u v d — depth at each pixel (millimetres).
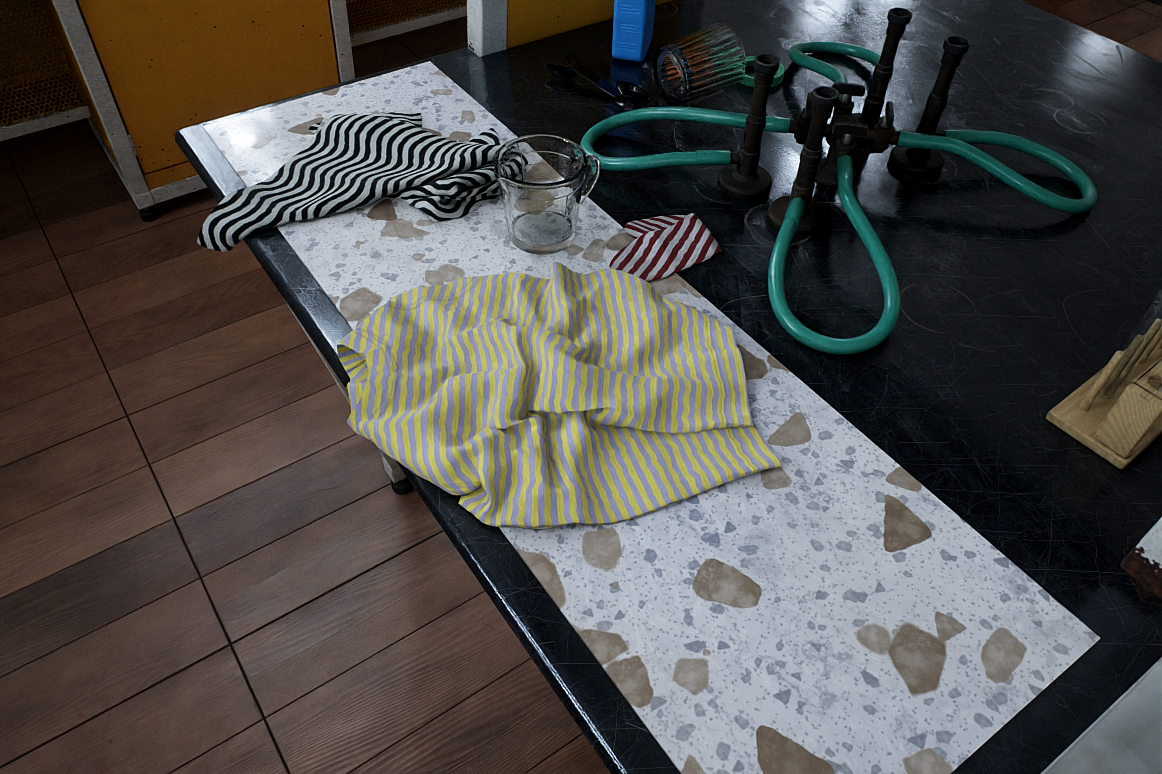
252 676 1408
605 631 597
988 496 686
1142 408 670
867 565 637
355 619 1480
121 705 1370
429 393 724
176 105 2035
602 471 686
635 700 564
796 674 579
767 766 538
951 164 1006
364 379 748
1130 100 1117
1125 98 1120
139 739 1335
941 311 832
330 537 1588
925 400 754
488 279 824
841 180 876
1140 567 632
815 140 848
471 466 668
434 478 664
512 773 1315
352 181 924
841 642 595
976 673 583
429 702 1386
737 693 569
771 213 915
